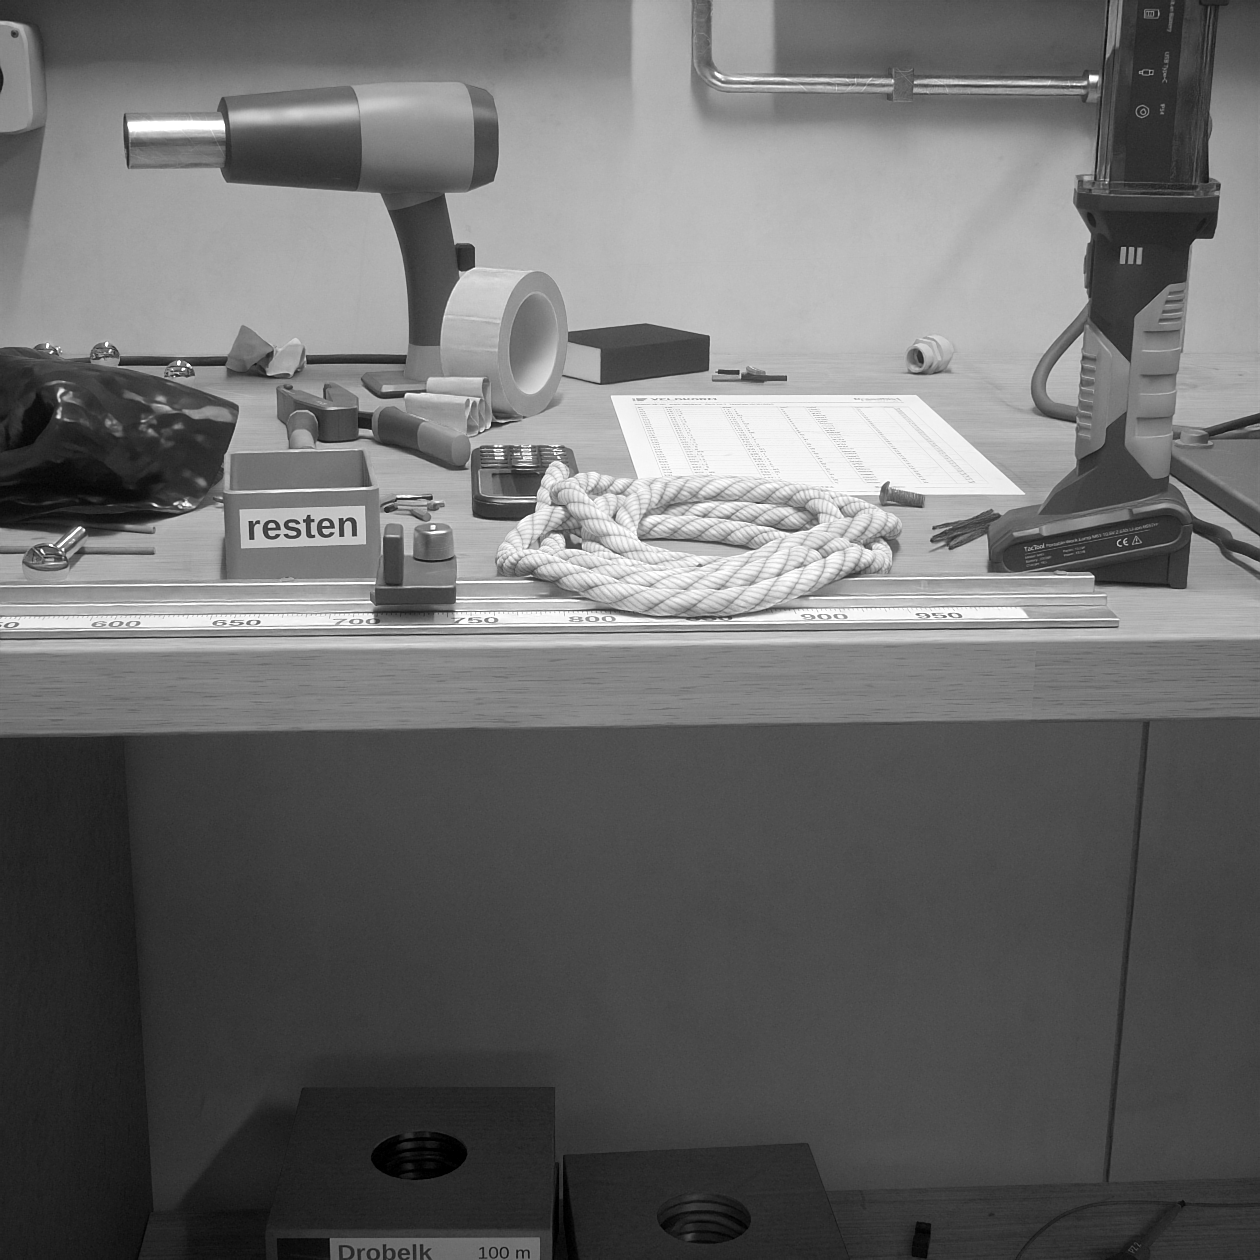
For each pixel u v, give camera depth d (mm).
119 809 1577
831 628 889
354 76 1511
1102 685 894
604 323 1578
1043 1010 1778
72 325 1548
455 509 1093
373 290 1557
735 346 1590
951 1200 1722
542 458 1157
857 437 1283
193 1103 1744
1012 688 891
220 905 1693
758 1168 1651
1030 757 1709
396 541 861
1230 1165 1838
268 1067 1739
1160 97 903
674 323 1582
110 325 1550
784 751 1691
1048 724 1701
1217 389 1461
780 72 1533
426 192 1372
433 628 876
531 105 1527
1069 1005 1779
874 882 1731
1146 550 952
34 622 872
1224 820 1739
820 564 908
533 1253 1461
